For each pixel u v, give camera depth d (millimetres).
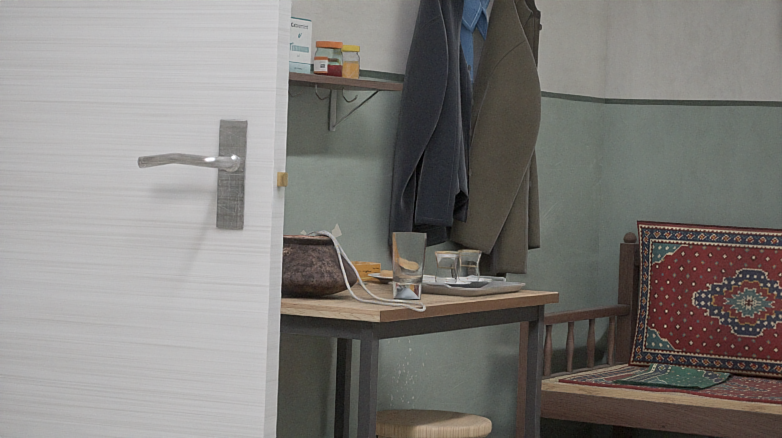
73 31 2679
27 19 2708
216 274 2598
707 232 5712
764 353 5572
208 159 2530
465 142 4879
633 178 5993
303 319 3775
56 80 2691
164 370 2631
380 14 4792
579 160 5893
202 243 2606
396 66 4875
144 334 2642
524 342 5340
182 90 2614
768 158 5769
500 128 5129
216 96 2594
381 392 4886
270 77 2563
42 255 2704
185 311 2617
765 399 5022
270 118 2564
